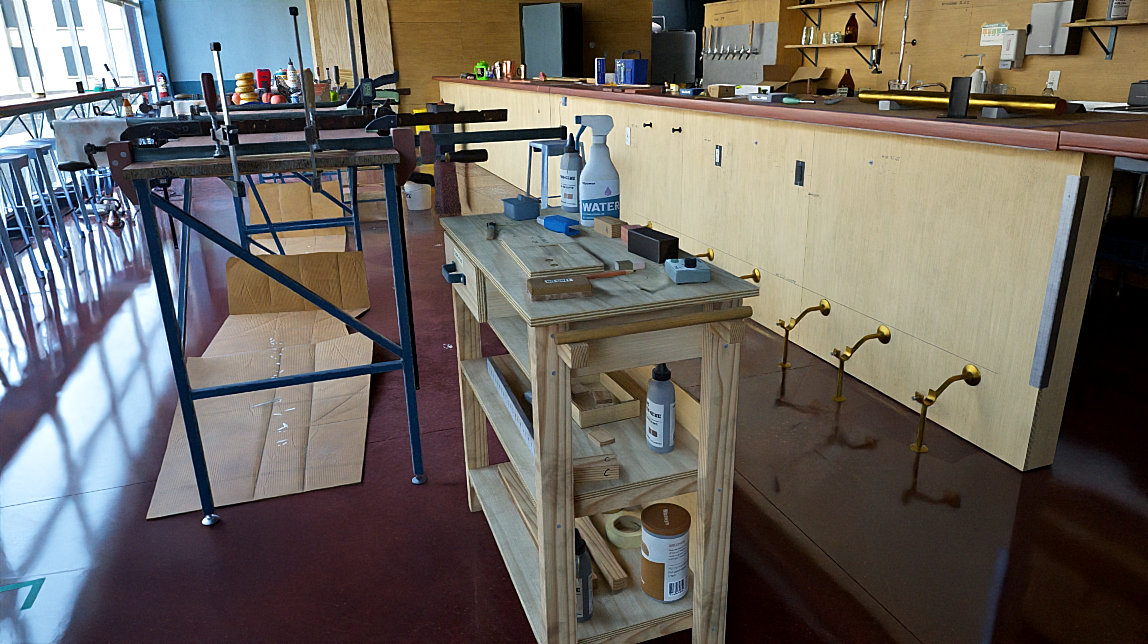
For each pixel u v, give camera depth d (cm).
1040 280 227.5
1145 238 371.9
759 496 232.4
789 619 181.6
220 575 201.6
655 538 161.8
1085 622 178.6
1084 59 438.0
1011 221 234.5
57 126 312.6
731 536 213.4
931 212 264.7
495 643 176.1
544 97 674.4
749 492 234.7
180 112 470.0
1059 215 219.0
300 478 247.0
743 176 377.8
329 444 268.8
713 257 416.9
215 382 320.8
